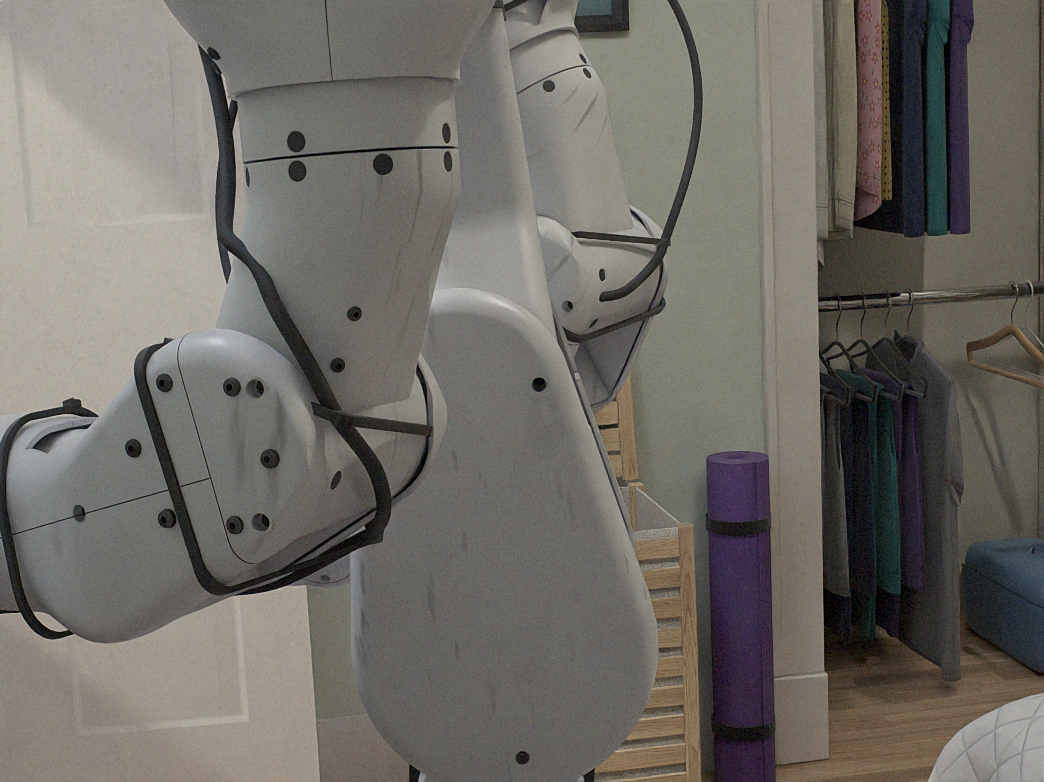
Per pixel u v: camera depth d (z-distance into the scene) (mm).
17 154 2638
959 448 3413
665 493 3092
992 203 3917
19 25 2614
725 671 3039
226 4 630
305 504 645
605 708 868
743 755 3053
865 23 3247
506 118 872
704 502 3109
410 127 647
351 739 3038
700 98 1188
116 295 2691
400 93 643
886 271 3894
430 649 863
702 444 3091
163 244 2687
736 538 2986
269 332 657
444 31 642
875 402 3494
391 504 701
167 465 657
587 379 1181
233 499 648
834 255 3864
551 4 1088
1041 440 3996
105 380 2711
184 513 656
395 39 632
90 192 2662
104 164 2658
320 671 3021
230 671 2817
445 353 837
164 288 2698
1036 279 3968
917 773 3123
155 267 2691
